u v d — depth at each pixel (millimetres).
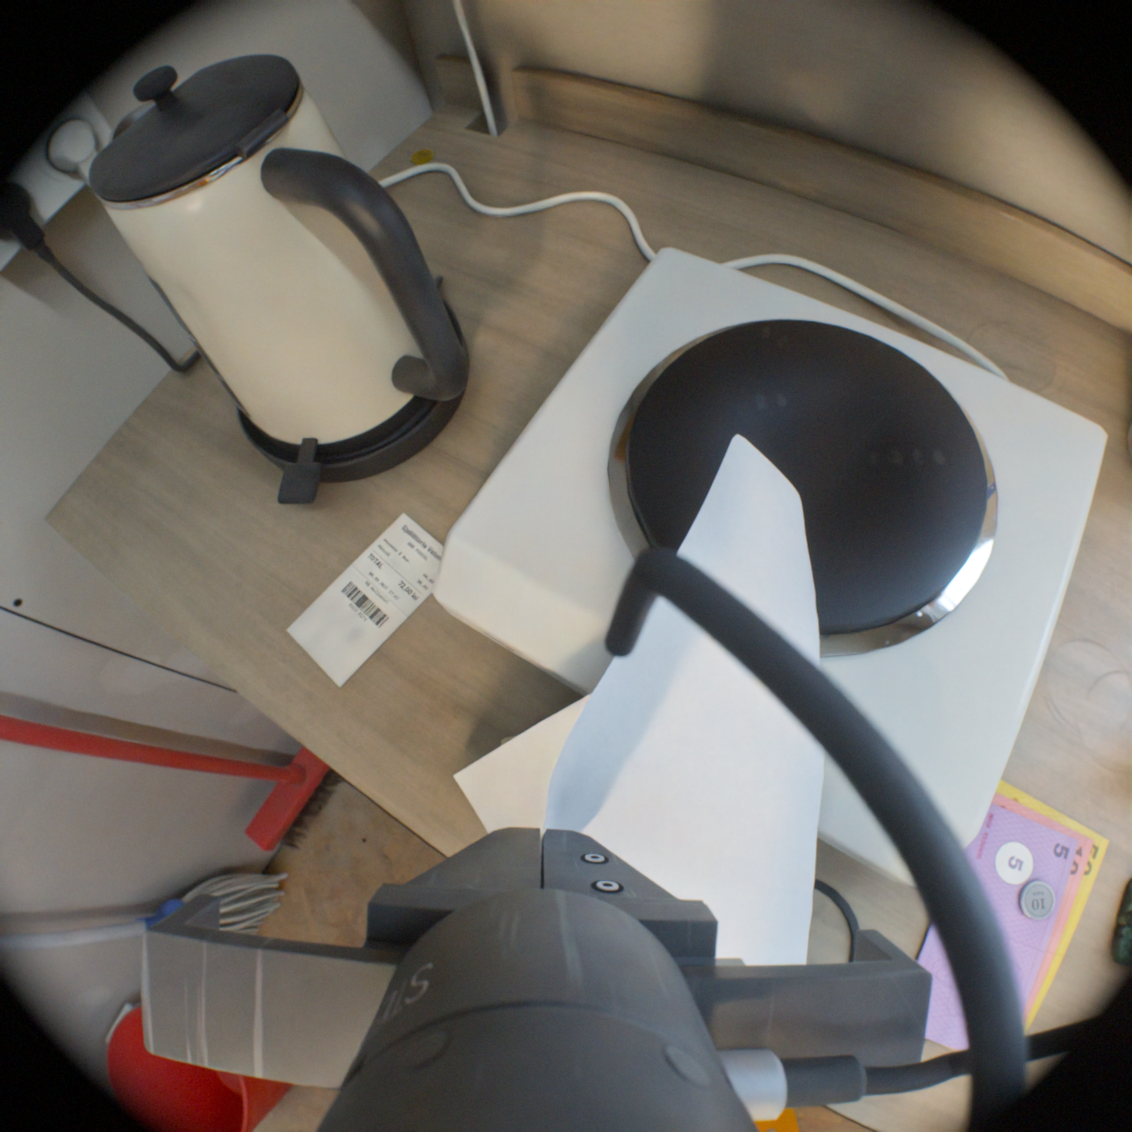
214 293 288
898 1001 102
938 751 256
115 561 425
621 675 212
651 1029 65
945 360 329
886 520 282
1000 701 260
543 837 184
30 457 459
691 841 225
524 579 309
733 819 228
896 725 262
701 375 324
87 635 589
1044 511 290
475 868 154
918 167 424
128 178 236
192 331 321
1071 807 297
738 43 416
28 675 543
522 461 334
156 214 247
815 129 445
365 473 417
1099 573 341
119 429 474
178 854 893
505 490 329
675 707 220
